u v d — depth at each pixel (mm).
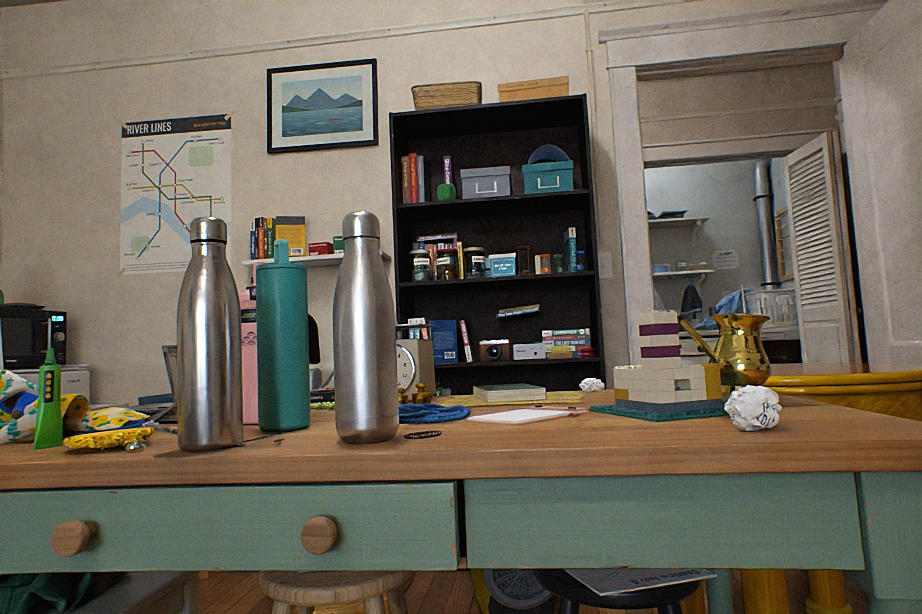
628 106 2672
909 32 2149
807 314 3864
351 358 663
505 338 2639
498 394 1087
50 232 3028
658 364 770
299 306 843
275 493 612
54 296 2997
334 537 571
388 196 2807
